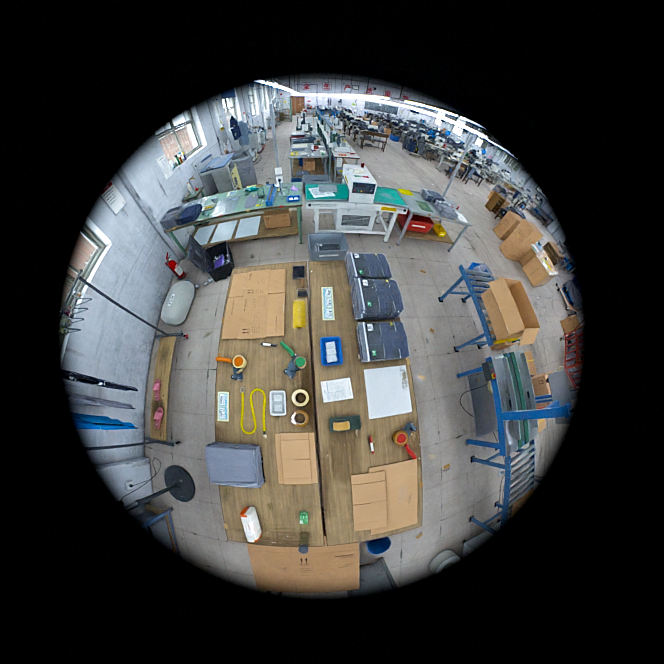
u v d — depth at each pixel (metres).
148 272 1.940
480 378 1.852
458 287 2.574
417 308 2.381
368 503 0.945
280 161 4.348
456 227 3.275
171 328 2.185
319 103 9.779
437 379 2.026
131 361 1.649
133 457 1.331
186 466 1.551
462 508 1.379
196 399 1.864
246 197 2.158
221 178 3.051
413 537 1.289
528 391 1.293
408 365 1.326
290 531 0.862
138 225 1.576
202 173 2.556
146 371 1.904
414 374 2.049
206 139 2.474
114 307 1.392
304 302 1.496
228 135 3.350
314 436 1.136
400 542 1.275
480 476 1.525
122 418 1.348
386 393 1.249
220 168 2.577
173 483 1.377
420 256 2.773
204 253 2.336
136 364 1.732
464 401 1.916
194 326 2.205
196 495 1.426
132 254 1.585
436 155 6.244
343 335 1.402
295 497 0.969
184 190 2.380
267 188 2.251
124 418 1.379
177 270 2.322
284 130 6.849
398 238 2.912
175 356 2.041
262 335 1.366
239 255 2.667
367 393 1.249
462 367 2.083
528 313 1.304
